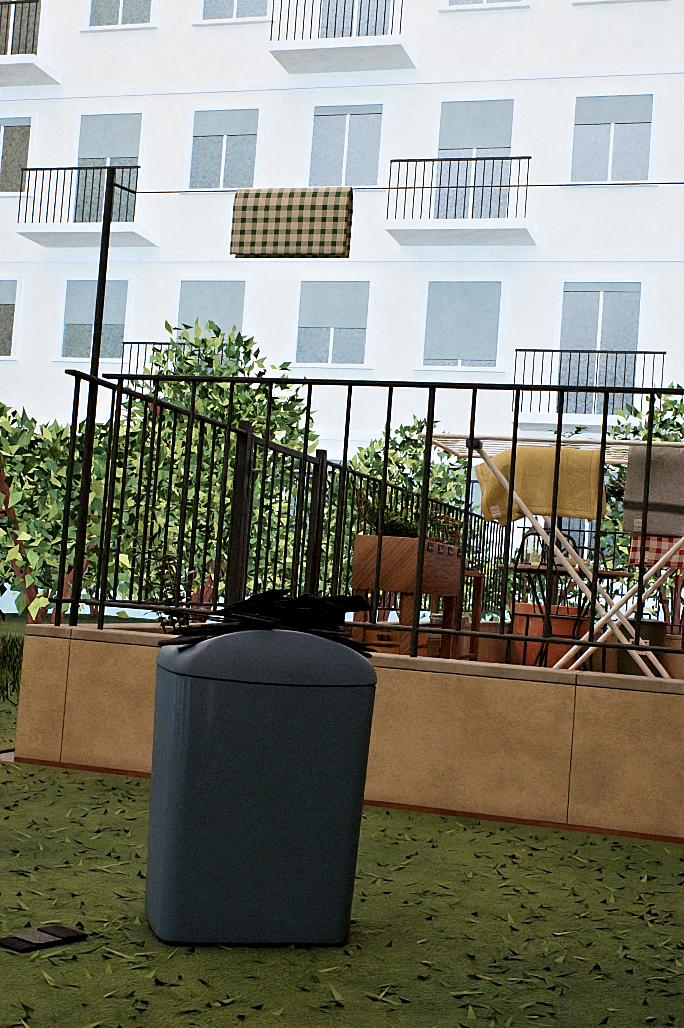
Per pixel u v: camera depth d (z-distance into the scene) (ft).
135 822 9.544
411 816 10.556
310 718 6.588
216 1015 5.463
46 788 10.718
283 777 6.551
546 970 6.493
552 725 10.825
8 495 22.536
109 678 11.988
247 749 6.506
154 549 13.585
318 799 6.599
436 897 7.882
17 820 9.294
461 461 39.953
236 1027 5.334
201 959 6.247
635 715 10.642
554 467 11.195
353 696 6.652
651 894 8.401
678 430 41.674
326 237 12.451
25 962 5.996
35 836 8.793
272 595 6.887
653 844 10.207
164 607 12.112
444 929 7.142
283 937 6.550
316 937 6.597
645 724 10.615
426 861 8.920
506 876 8.627
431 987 6.072
